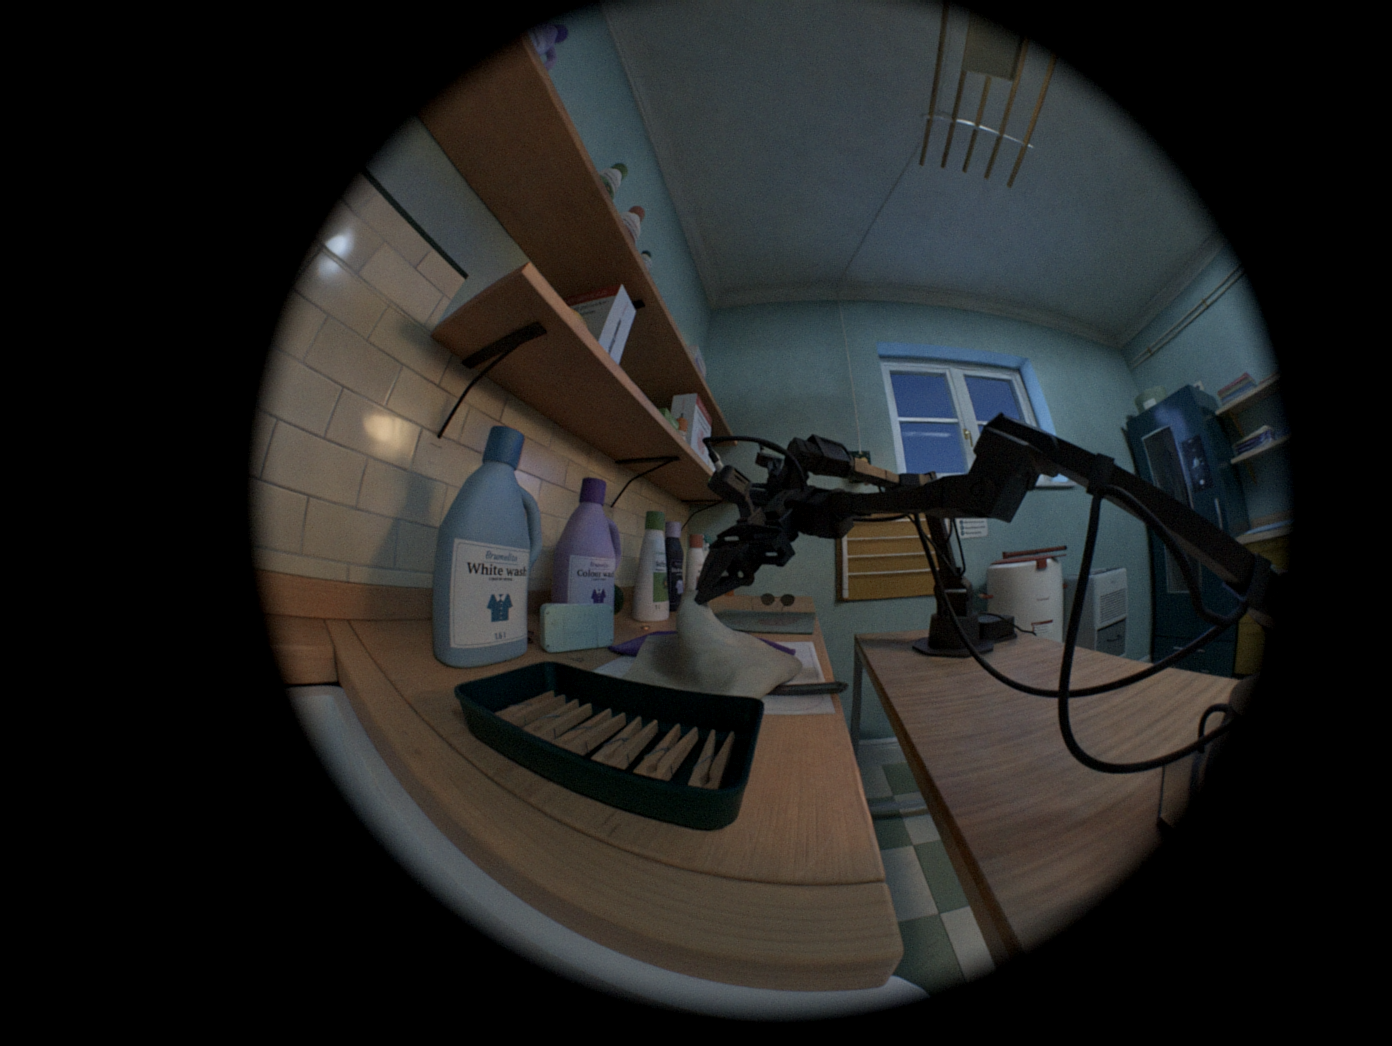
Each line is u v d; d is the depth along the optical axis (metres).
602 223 0.383
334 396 0.107
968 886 0.065
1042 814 0.087
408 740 0.057
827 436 1.486
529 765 0.090
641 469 0.938
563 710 0.154
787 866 0.064
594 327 0.473
